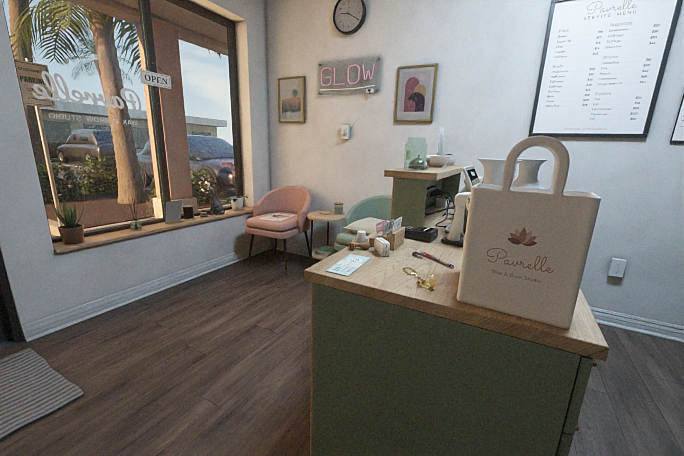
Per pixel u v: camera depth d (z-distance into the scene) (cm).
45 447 110.7
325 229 300.6
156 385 140.7
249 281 251.9
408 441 77.3
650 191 184.0
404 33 230.9
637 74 175.9
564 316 57.9
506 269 61.5
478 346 64.0
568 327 58.0
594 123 189.0
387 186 261.6
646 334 195.6
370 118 256.6
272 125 305.6
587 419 130.5
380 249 94.8
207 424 122.0
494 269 62.6
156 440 114.7
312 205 302.2
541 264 58.2
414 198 125.2
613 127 185.3
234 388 140.5
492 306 64.1
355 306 76.7
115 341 170.5
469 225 63.3
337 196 286.7
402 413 76.5
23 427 118.0
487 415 66.1
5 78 148.6
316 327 84.2
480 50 210.3
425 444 75.1
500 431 65.4
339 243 232.4
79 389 135.6
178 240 240.4
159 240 227.0
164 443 113.7
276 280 255.5
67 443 112.4
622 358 171.3
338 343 81.7
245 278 257.3
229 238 285.0
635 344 184.6
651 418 132.2
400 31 232.0
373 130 257.5
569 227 54.9
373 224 227.3
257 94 289.6
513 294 61.7
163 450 111.1
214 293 229.5
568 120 194.7
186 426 120.8
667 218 182.8
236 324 190.8
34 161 161.8
